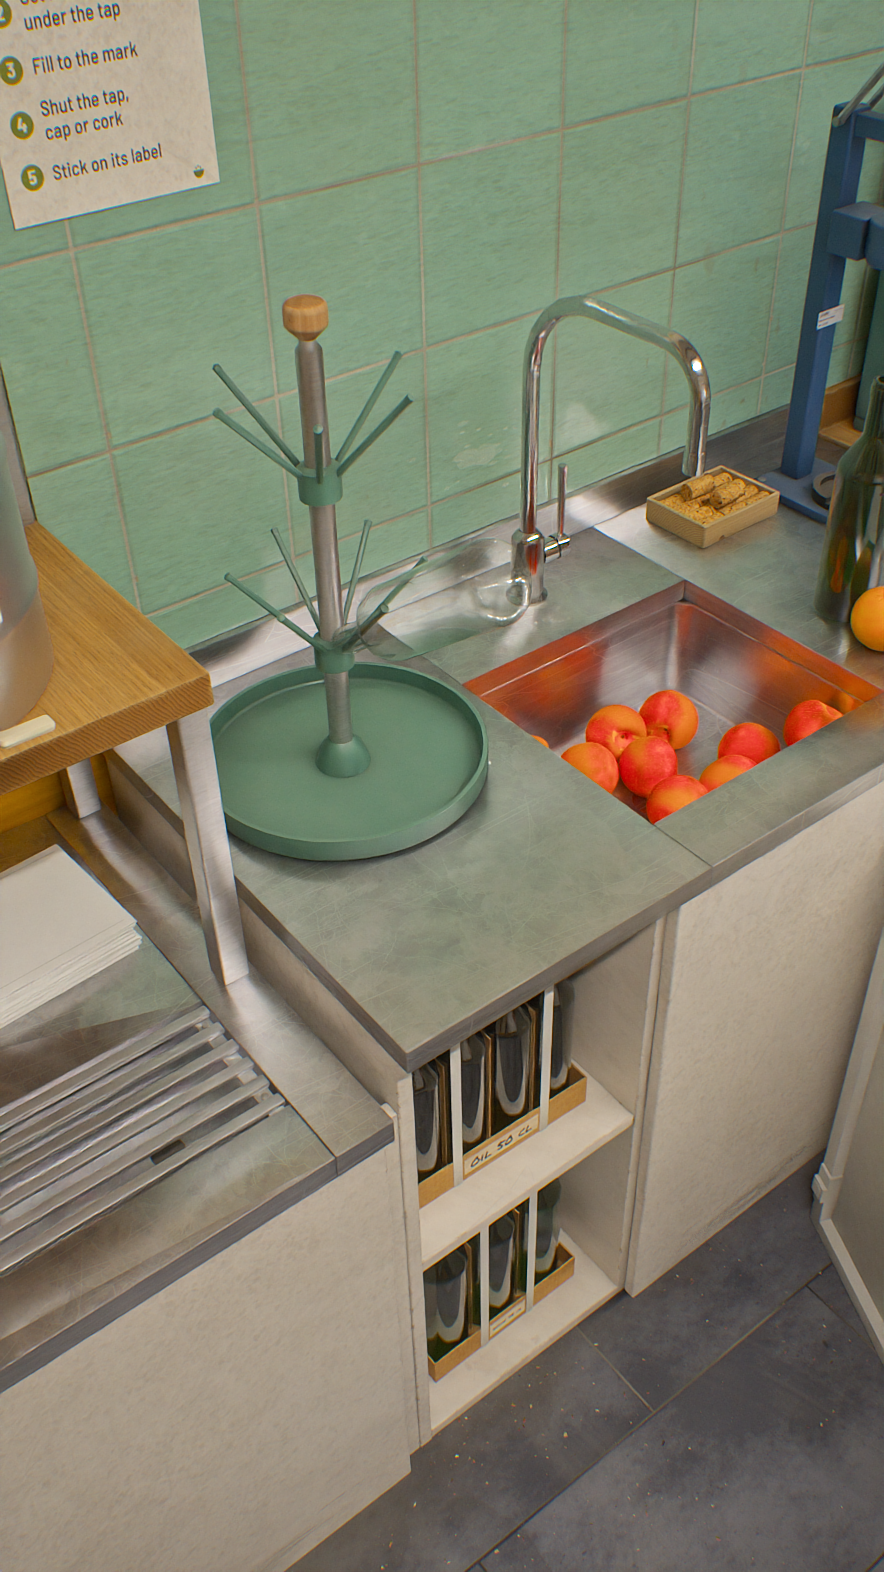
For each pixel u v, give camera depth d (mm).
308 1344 1377
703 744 1814
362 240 1470
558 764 1515
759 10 1649
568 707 1787
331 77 1356
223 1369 1300
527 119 1523
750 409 2017
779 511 1937
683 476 1983
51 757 1101
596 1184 1788
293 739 1546
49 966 1357
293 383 1507
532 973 1279
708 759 1790
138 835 1627
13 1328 1107
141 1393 1234
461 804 1435
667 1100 1614
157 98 1259
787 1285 1990
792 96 1753
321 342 1503
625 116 1605
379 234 1480
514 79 1487
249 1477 1442
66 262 1286
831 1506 1756
